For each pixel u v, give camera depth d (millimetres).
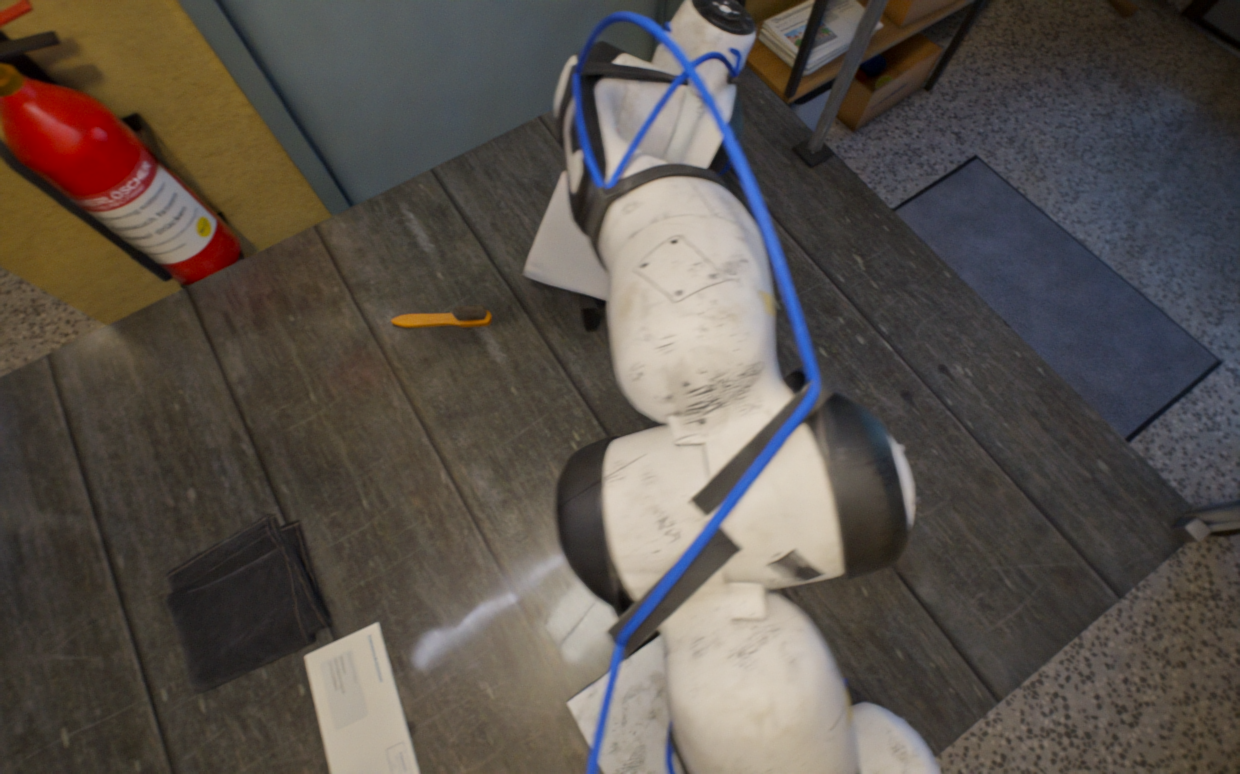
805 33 1509
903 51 2191
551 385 1006
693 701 307
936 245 1959
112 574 899
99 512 934
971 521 912
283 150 1272
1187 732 1433
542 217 1137
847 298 1062
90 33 930
